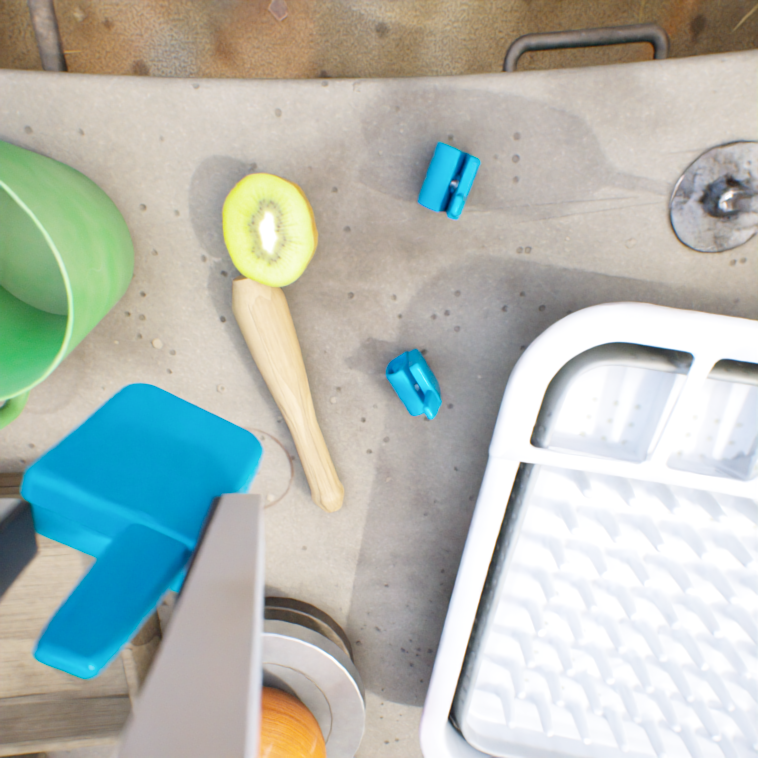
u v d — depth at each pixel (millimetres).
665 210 425
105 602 110
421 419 481
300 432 462
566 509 450
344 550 526
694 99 403
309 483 484
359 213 427
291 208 390
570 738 543
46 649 103
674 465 434
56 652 103
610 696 525
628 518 463
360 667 570
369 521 515
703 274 440
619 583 480
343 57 1152
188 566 108
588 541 469
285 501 509
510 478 417
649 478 418
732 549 452
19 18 1148
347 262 439
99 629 107
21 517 125
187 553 122
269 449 492
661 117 406
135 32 1148
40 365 378
